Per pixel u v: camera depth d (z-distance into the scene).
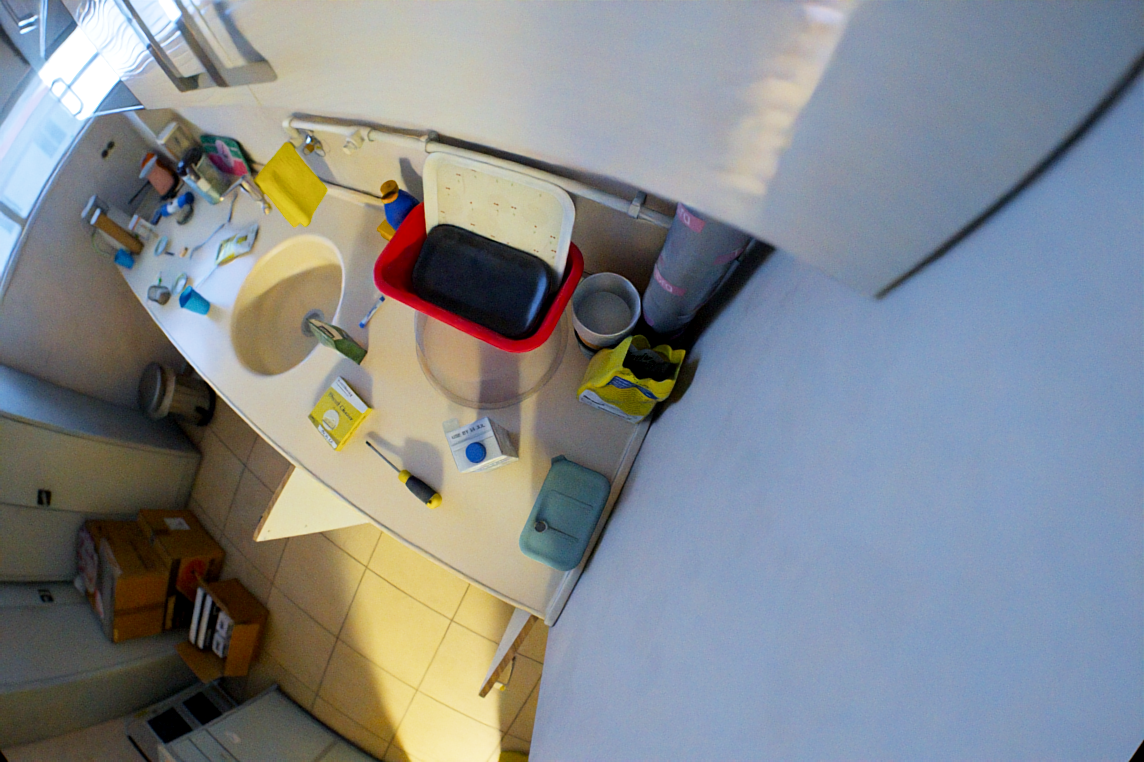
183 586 1.092
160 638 0.869
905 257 0.111
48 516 0.502
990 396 0.064
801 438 0.172
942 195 0.079
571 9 0.090
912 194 0.088
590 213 0.625
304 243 0.930
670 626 0.204
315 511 0.933
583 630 0.406
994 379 0.064
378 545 1.476
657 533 0.344
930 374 0.094
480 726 1.221
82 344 0.877
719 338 0.464
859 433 0.126
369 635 1.345
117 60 0.138
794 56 0.074
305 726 1.042
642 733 0.145
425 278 0.696
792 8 0.061
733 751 0.084
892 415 0.109
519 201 0.587
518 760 1.105
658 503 0.397
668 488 0.388
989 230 0.073
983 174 0.062
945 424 0.080
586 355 0.776
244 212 0.954
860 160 0.091
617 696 0.205
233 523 1.466
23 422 0.413
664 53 0.094
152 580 0.885
